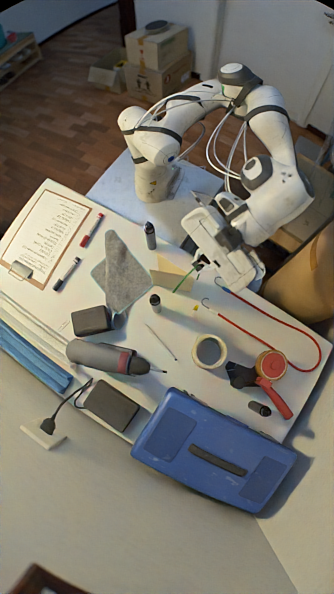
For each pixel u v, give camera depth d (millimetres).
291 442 880
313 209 1395
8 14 1490
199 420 687
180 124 777
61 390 826
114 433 919
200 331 907
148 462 667
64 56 2178
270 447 670
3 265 949
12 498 318
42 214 981
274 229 561
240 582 346
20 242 962
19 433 525
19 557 210
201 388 875
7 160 1894
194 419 688
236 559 438
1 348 965
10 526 257
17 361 899
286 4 998
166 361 891
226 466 646
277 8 1070
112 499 497
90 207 984
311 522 498
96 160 1863
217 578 346
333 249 683
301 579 358
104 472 601
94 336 905
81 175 1841
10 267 943
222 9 1262
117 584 250
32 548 241
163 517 522
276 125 619
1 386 677
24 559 212
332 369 914
